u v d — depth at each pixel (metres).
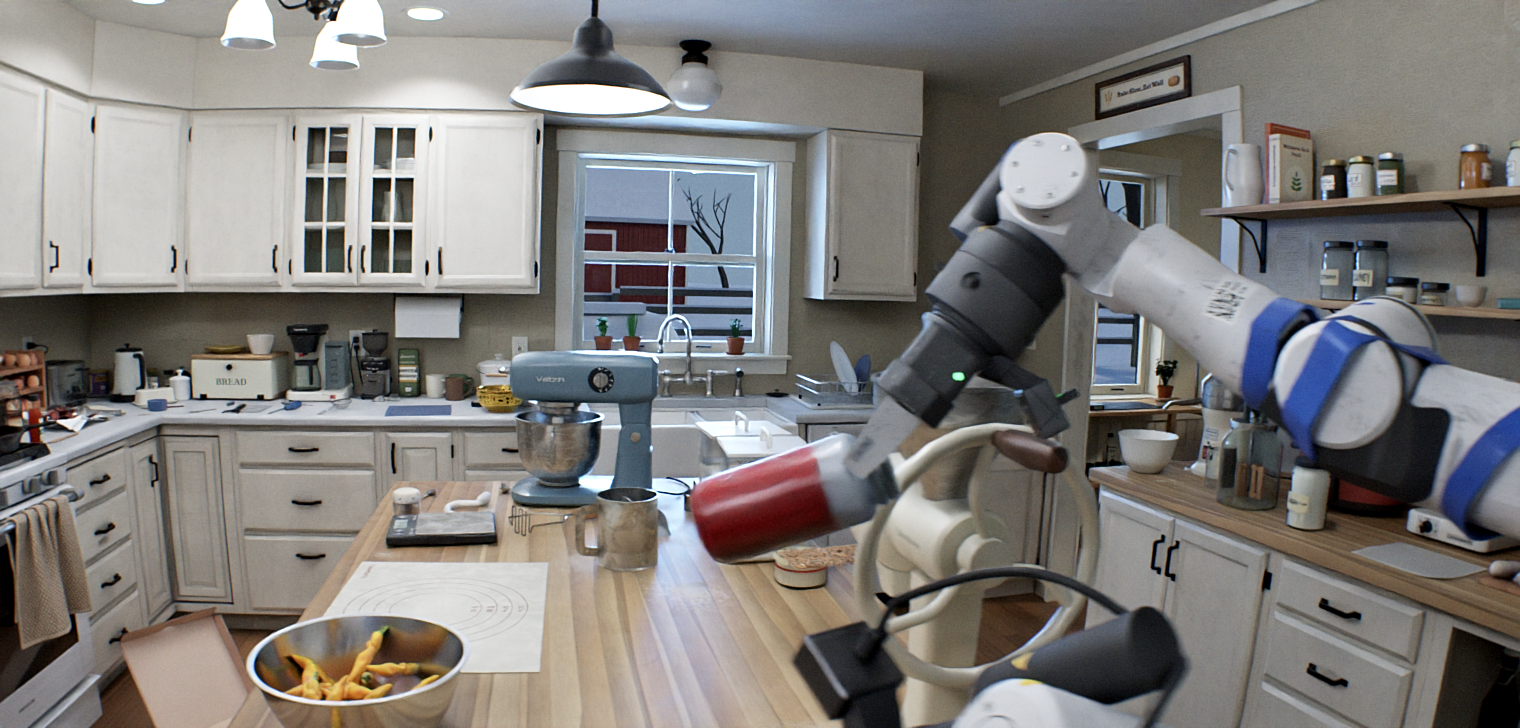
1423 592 1.398
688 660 1.198
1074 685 0.322
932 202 4.223
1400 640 1.460
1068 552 3.821
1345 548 1.662
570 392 2.013
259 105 3.144
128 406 2.991
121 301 3.344
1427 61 1.917
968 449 0.821
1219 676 1.986
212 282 3.161
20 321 2.758
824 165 3.788
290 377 3.568
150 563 2.778
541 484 2.060
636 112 1.829
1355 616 1.576
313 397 3.348
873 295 3.864
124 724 2.258
